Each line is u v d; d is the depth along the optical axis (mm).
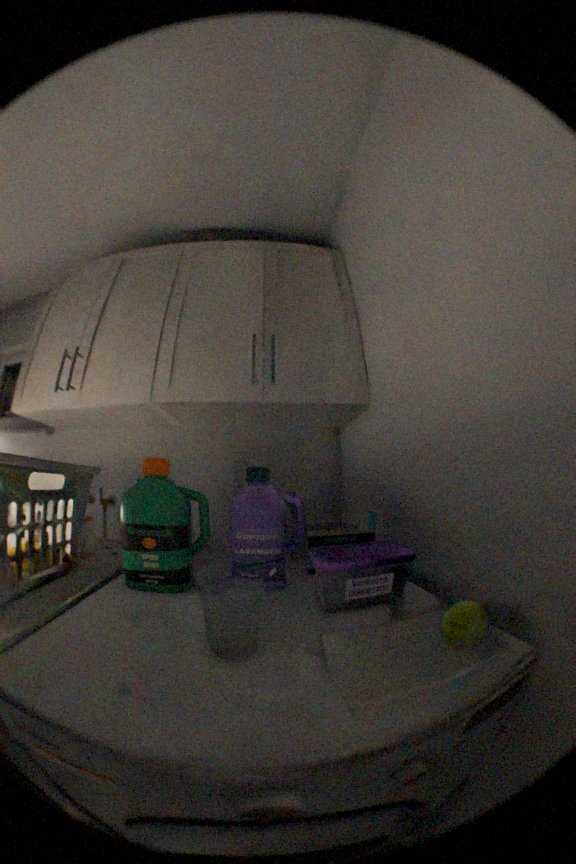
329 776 78
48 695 89
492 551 281
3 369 997
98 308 733
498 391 290
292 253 865
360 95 254
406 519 554
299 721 134
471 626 181
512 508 257
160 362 718
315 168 635
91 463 945
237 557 486
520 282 201
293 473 1031
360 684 178
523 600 194
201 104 303
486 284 269
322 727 123
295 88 259
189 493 499
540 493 209
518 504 246
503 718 88
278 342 768
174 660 220
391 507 632
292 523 995
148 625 291
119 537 905
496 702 98
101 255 970
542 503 203
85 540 545
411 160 307
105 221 756
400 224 458
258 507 502
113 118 248
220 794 63
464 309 336
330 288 845
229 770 78
